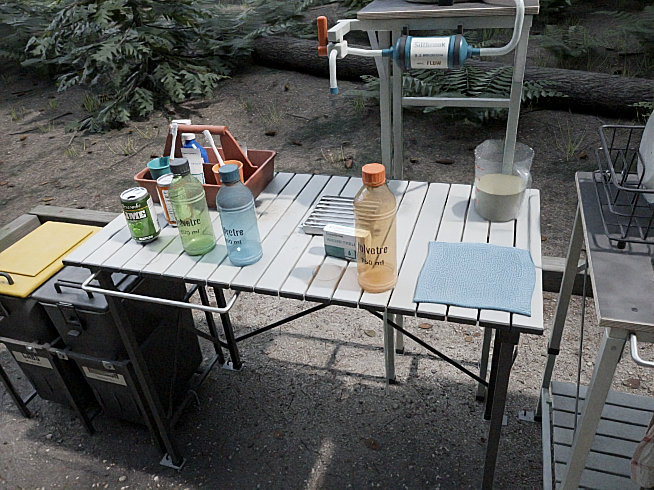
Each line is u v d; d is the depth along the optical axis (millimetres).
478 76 3884
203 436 1663
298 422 1678
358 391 1765
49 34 3772
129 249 1145
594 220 993
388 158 1318
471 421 1626
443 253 1021
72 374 1645
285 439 1628
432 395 1725
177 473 1558
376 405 1709
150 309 1399
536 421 1602
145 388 1387
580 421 915
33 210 2937
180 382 1737
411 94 3665
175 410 1763
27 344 1522
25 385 1923
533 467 1475
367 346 1944
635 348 753
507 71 3760
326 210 1174
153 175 1296
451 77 4018
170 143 1325
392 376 1759
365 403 1720
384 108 1249
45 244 1624
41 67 5508
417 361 1859
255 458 1579
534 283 918
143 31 4117
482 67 3867
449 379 1776
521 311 858
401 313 901
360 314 2101
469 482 1456
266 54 5153
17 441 1707
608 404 1439
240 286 994
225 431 1672
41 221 2922
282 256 1069
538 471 1466
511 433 1577
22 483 1574
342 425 1654
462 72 3956
